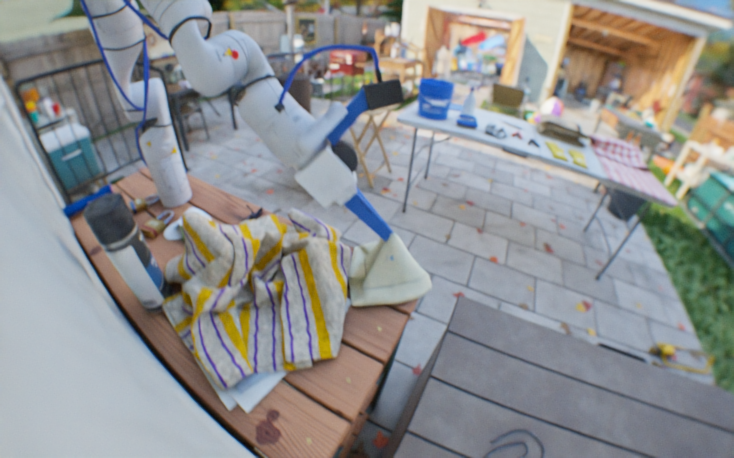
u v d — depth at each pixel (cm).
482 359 59.1
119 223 31.3
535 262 168.0
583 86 878.1
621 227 201.0
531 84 612.7
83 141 156.3
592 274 156.2
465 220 205.6
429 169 272.9
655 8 353.1
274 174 256.1
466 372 56.7
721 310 114.2
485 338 63.8
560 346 59.5
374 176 256.1
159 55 405.3
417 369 113.3
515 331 64.8
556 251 176.4
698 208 213.2
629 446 36.3
